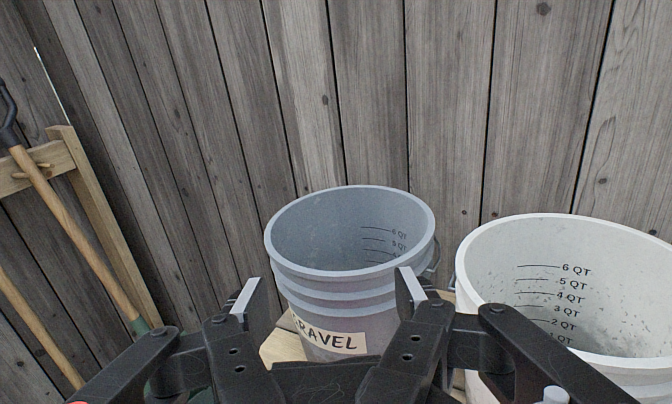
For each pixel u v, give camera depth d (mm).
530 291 571
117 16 907
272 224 584
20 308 1002
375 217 680
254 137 886
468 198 707
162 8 832
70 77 1112
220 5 760
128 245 1453
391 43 639
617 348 518
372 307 493
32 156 1042
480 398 471
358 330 517
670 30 473
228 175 993
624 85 520
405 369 90
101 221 1241
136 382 104
